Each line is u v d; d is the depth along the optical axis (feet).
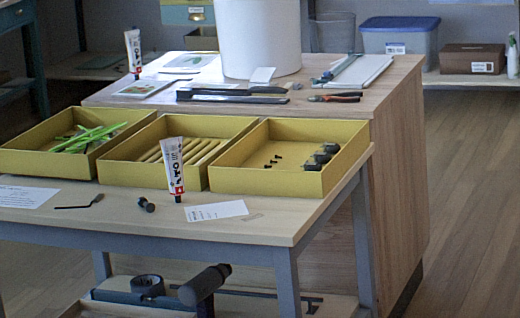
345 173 9.294
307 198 8.743
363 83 10.961
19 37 20.994
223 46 11.497
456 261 12.973
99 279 10.897
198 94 10.673
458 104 19.444
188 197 8.828
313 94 10.797
